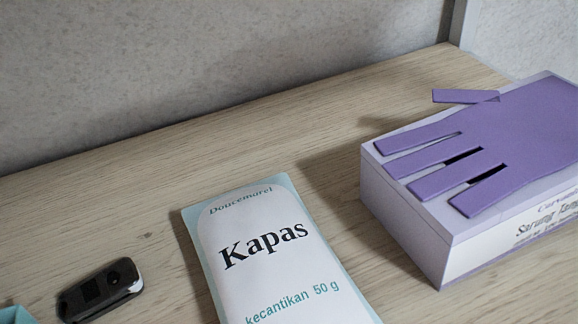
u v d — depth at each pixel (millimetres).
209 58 522
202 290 359
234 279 313
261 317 290
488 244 319
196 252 389
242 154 485
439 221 297
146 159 498
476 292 329
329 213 405
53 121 501
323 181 438
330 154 468
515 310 315
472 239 301
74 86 484
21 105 476
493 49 685
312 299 296
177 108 548
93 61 475
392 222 365
